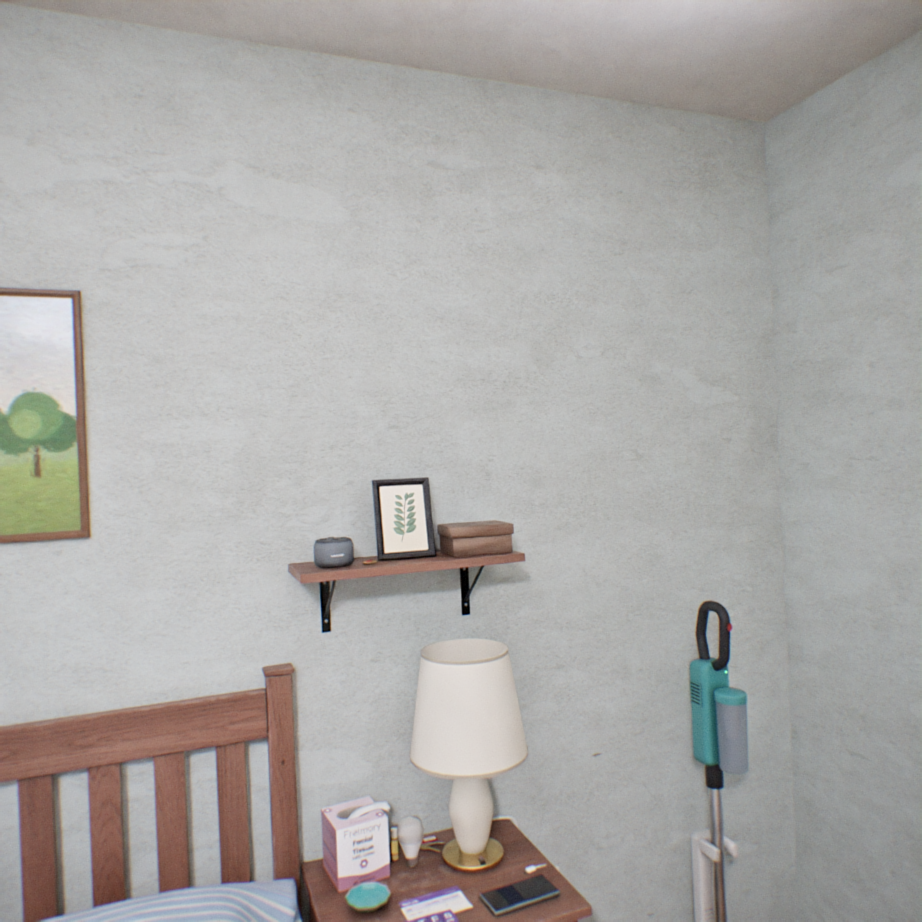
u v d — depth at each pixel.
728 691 1.785
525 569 1.841
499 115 1.836
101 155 1.513
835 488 1.957
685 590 2.013
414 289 1.749
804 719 2.085
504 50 1.700
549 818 1.853
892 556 1.807
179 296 1.562
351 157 1.700
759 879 2.087
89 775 1.446
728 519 2.069
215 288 1.588
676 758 1.993
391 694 1.712
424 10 1.536
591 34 1.650
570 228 1.903
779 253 2.106
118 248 1.521
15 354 1.445
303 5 1.503
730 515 2.072
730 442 2.076
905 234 1.743
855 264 1.874
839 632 1.962
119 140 1.525
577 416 1.901
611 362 1.941
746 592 2.087
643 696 1.959
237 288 1.604
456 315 1.786
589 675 1.901
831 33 1.686
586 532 1.905
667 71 1.825
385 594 1.711
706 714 1.826
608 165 1.948
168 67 1.562
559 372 1.885
